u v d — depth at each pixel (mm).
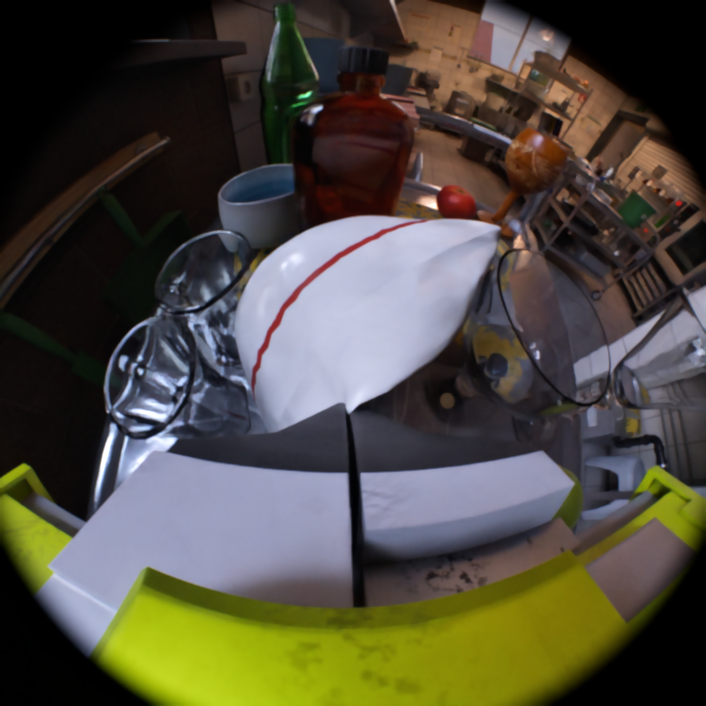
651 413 736
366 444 50
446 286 98
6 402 137
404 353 86
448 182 1969
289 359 113
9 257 104
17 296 138
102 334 342
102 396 361
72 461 265
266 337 117
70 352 205
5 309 124
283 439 51
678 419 551
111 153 196
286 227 222
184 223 381
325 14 397
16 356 151
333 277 105
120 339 399
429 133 2985
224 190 207
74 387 278
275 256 113
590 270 1390
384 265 102
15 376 151
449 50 1797
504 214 292
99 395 351
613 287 1828
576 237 1384
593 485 912
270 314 114
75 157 143
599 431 845
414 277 99
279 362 117
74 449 274
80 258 234
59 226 146
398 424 66
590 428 919
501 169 2660
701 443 403
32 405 183
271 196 273
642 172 1261
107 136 171
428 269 101
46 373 210
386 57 68
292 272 110
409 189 354
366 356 88
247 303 118
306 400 111
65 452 250
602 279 1390
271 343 117
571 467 186
